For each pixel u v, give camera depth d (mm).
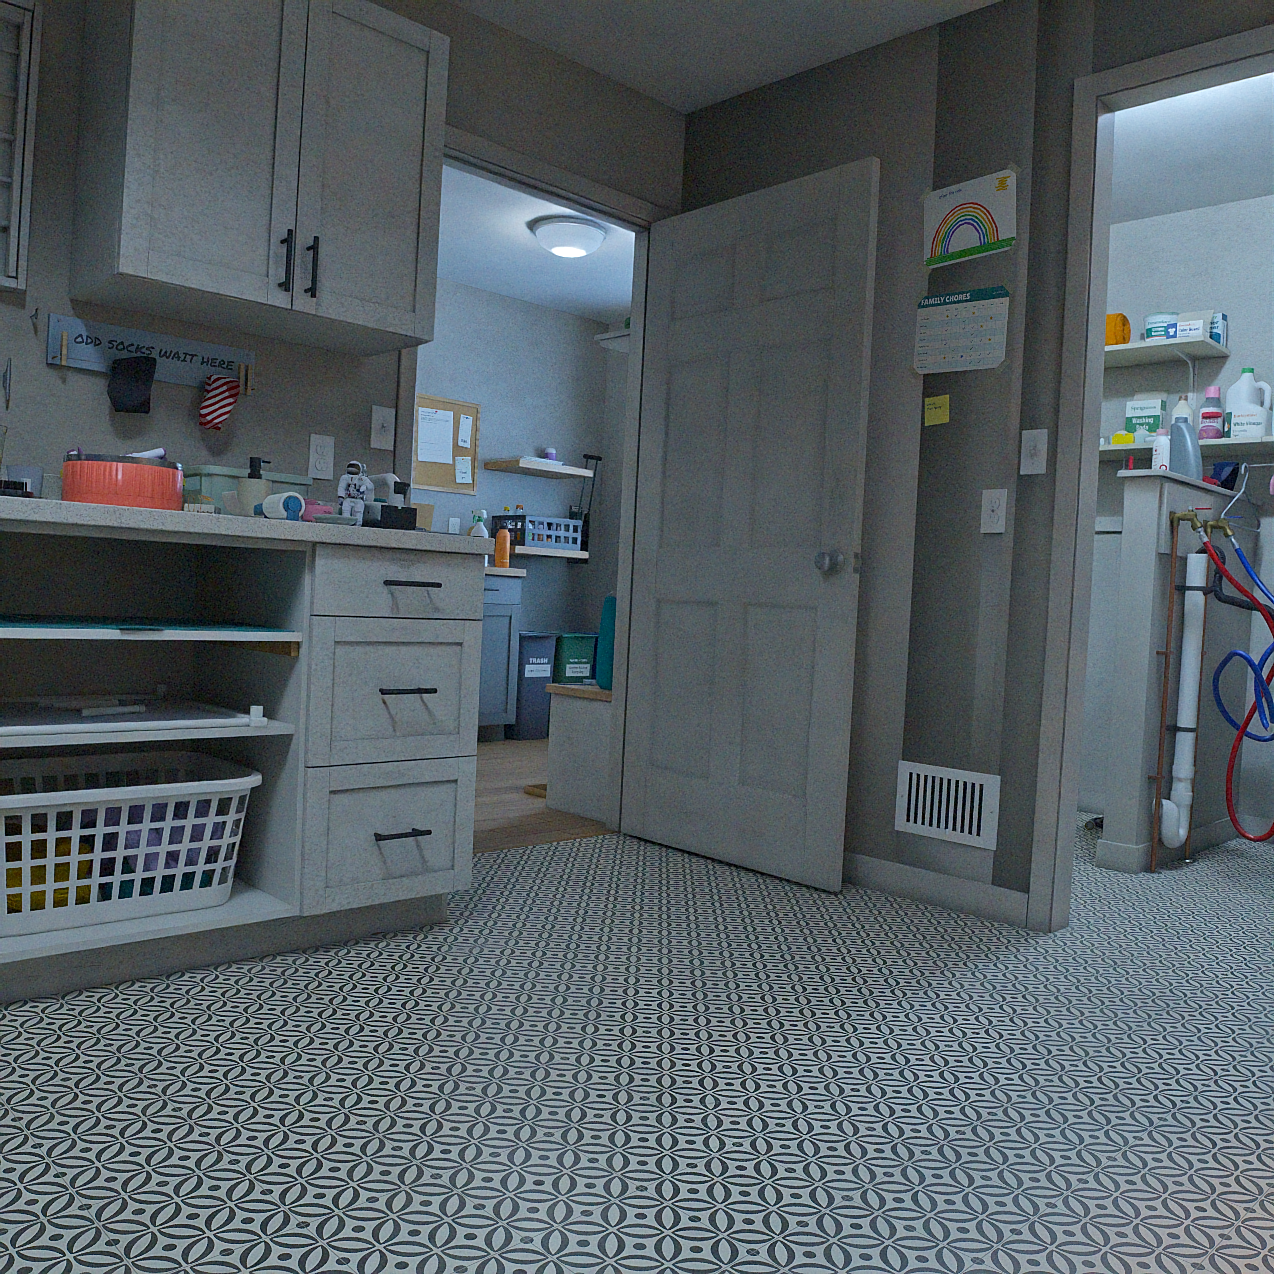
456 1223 1390
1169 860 3714
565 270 5697
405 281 2701
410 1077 1808
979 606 2976
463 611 2551
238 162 2392
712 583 3449
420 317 2728
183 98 2300
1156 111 3521
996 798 2929
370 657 2400
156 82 2251
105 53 2325
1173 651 3548
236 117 2382
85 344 2476
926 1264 1346
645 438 3683
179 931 2152
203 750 2652
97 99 2352
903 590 3144
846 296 3082
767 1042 2034
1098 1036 2126
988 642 2956
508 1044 1966
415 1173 1506
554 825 3867
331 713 2343
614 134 3552
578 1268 1308
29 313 2406
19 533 2410
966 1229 1429
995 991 2364
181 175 2309
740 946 2603
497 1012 2114
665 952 2532
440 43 2714
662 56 3363
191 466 2525
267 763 2411
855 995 2305
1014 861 2894
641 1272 1306
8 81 2329
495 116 3230
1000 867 2922
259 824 2437
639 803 3681
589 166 3489
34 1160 1467
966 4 2964
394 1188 1464
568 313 6561
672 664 3578
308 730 2302
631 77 3513
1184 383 4372
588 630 6821
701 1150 1615
